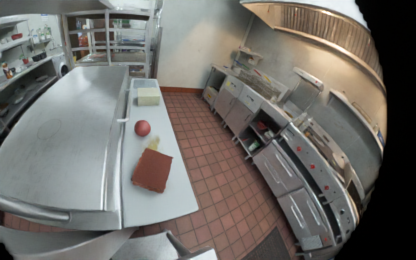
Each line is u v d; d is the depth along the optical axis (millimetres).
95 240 136
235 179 1190
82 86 415
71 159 185
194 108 2262
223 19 1664
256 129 1287
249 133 1665
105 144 240
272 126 1389
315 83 620
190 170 1224
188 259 151
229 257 512
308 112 1000
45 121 231
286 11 823
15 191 75
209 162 1347
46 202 102
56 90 357
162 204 257
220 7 1487
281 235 578
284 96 1227
